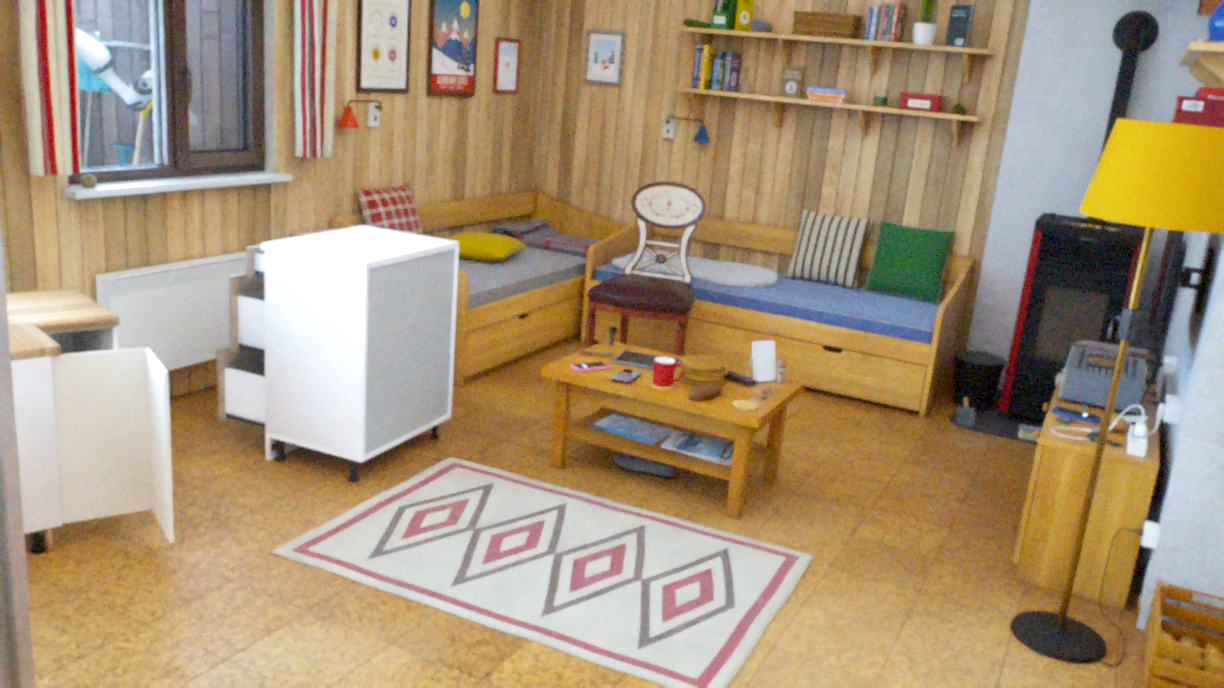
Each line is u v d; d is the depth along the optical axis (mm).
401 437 4012
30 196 3764
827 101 5728
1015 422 5240
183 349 4410
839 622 3162
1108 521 3361
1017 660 3040
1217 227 2671
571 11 6525
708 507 3905
